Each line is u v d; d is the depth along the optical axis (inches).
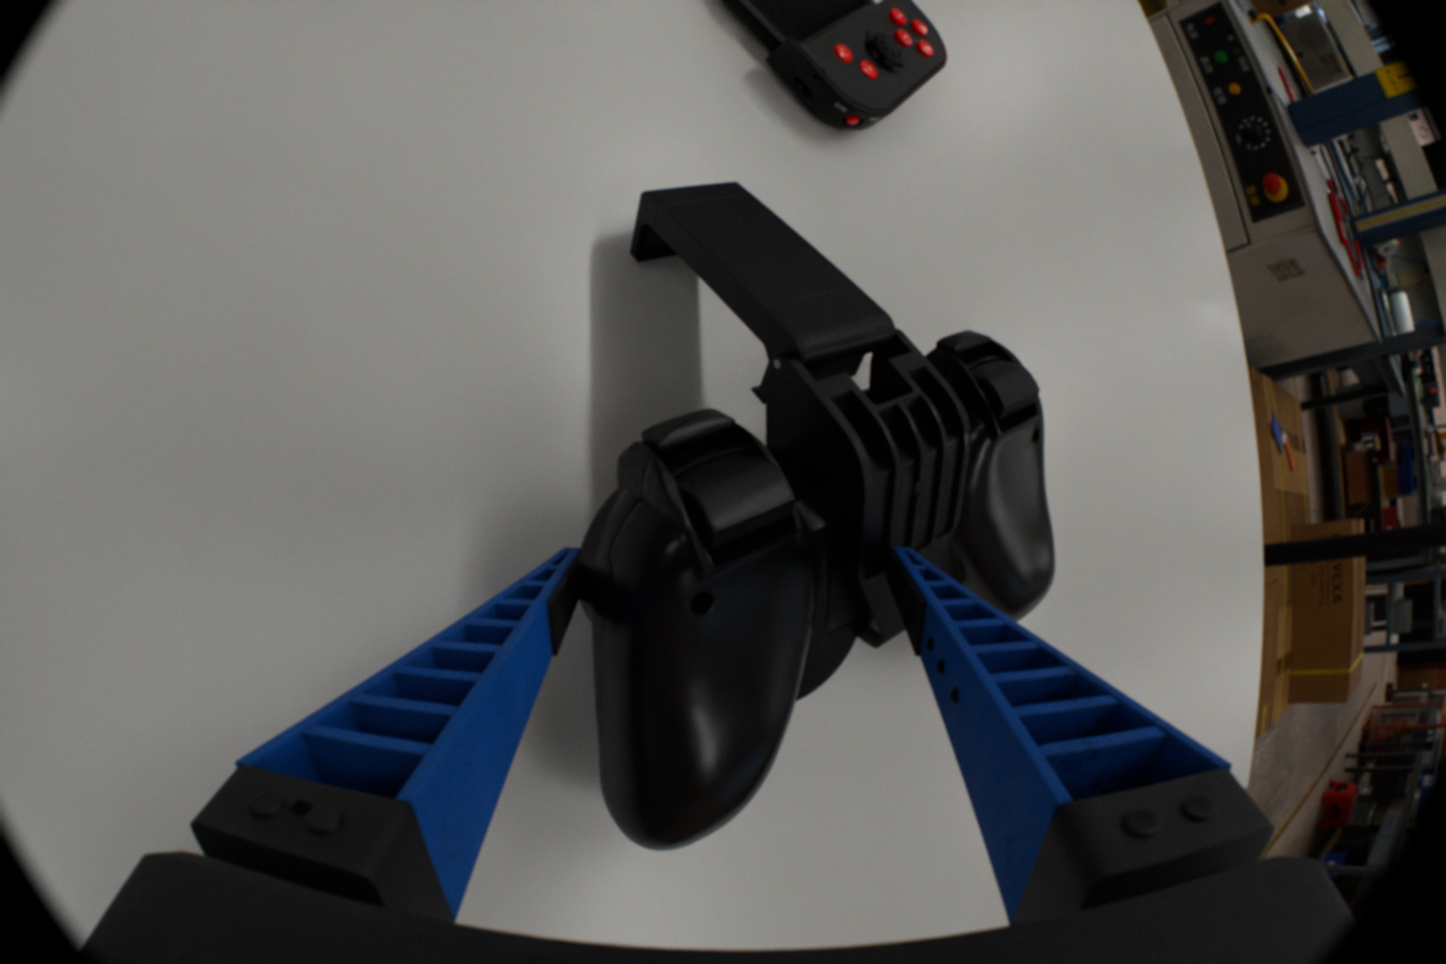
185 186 5.42
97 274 4.88
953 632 4.30
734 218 7.16
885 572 6.23
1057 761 2.87
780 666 5.70
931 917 8.74
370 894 2.16
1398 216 43.64
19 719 3.89
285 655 5.53
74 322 4.73
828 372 6.84
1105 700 3.26
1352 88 30.89
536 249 7.29
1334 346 54.05
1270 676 53.49
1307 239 34.68
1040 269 11.88
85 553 4.62
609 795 5.71
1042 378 11.34
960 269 10.63
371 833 2.36
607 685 5.45
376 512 6.17
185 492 5.25
